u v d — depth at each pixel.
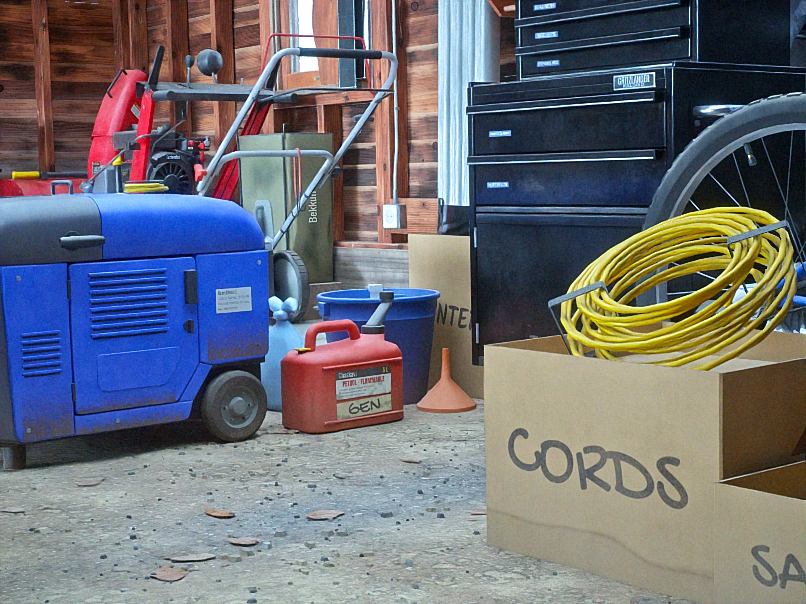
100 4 6.704
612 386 1.834
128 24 6.700
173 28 6.382
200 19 6.341
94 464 2.688
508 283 2.993
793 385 1.796
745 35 2.731
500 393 2.000
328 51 4.245
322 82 5.406
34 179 6.307
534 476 1.959
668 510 1.776
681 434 1.749
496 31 4.476
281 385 3.024
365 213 5.445
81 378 2.669
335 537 2.120
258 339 2.915
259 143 5.370
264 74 4.193
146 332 2.747
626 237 2.711
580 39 2.858
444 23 4.597
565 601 1.767
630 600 1.760
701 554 1.740
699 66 2.627
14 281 2.574
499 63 4.493
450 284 3.418
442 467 2.601
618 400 1.827
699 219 2.031
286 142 5.234
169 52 6.401
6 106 6.441
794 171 2.829
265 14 5.741
